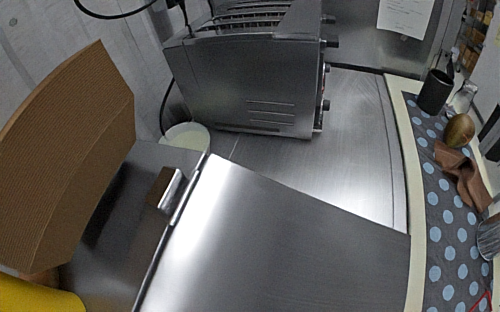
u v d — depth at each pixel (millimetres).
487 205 231
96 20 240
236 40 271
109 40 285
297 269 182
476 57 1519
